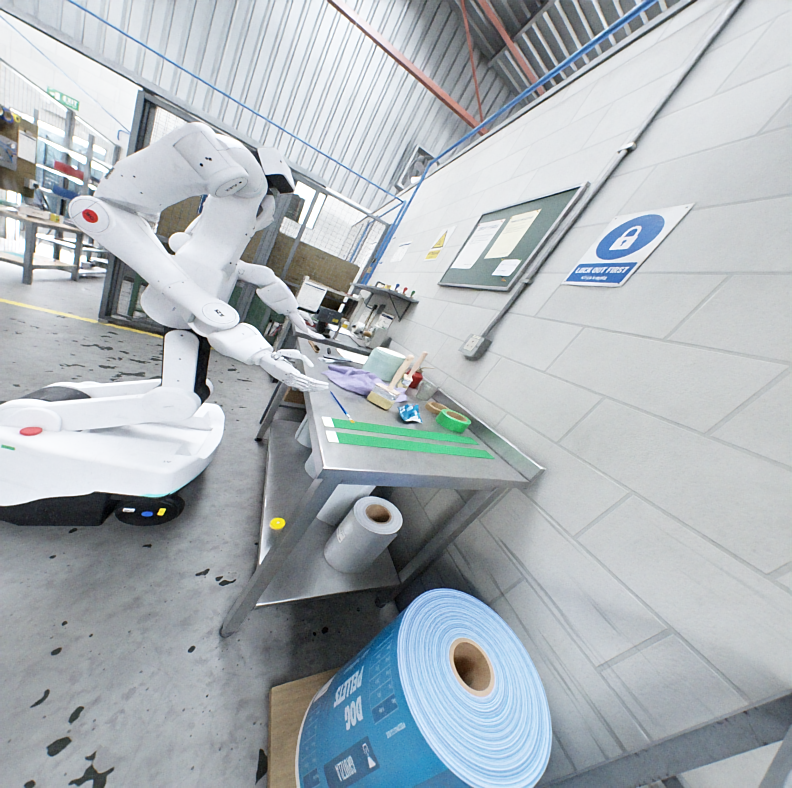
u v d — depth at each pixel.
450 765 0.389
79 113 3.728
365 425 0.712
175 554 0.937
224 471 1.364
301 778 0.579
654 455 0.585
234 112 4.195
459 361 1.231
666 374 0.615
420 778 0.411
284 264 2.833
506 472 0.753
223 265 0.764
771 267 0.539
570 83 1.260
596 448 0.677
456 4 4.189
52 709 0.578
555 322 0.895
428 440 0.770
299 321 1.013
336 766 0.515
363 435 0.655
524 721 0.467
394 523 0.896
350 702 0.542
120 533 0.938
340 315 1.686
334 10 3.940
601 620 0.564
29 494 0.797
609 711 0.513
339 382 0.969
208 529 1.059
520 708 0.483
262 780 0.587
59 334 2.053
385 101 4.621
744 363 0.524
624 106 0.965
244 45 3.878
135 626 0.738
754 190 0.599
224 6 3.655
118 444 0.886
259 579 0.670
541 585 0.673
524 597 0.695
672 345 0.624
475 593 0.803
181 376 0.907
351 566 0.895
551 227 1.027
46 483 0.801
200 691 0.672
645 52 0.971
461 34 4.449
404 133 4.950
